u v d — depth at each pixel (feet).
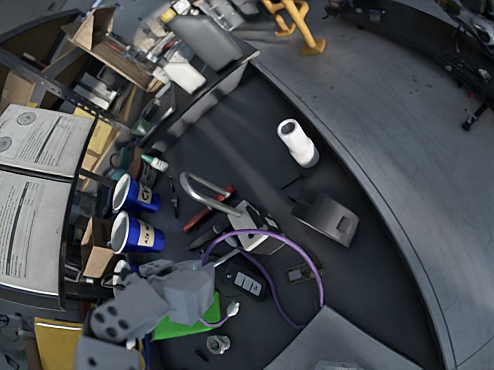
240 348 0.791
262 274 0.883
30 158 0.690
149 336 0.589
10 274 0.365
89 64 3.984
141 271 0.514
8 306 3.017
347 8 4.098
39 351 1.188
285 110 1.141
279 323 0.753
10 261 0.394
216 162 1.312
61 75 2.363
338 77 4.314
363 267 0.663
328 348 0.580
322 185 0.872
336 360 0.541
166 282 0.463
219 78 1.674
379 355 0.464
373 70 3.800
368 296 0.610
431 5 2.882
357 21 4.018
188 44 1.389
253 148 1.174
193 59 2.353
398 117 3.202
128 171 1.688
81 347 0.165
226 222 1.014
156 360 0.958
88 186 3.086
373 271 0.635
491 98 1.494
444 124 2.569
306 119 0.918
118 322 0.258
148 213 1.507
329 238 0.778
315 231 0.821
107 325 0.235
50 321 1.787
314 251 0.794
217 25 1.314
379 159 3.240
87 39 1.859
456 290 1.743
